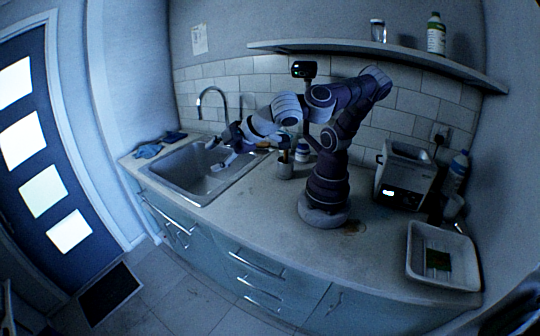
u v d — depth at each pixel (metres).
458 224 0.418
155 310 0.921
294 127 0.923
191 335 0.808
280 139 0.338
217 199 0.652
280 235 0.505
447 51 0.368
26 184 0.503
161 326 0.824
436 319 0.273
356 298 0.409
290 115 0.232
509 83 0.154
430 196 0.509
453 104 0.450
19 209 0.433
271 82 0.863
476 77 0.251
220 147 1.075
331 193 0.471
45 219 0.644
